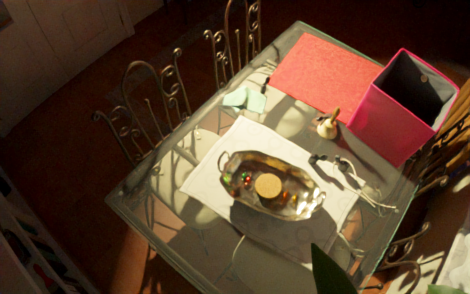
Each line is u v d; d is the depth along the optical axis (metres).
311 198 1.032
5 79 1.864
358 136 1.215
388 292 1.493
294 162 1.163
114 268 1.650
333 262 0.243
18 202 1.698
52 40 2.018
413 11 2.894
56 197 1.858
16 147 2.043
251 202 1.050
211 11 2.789
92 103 2.241
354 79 1.375
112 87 2.319
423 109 1.191
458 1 3.087
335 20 2.749
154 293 1.588
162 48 2.534
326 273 0.234
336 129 1.230
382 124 1.071
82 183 1.912
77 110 2.209
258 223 1.045
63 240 1.719
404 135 1.019
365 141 1.202
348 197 1.091
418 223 1.734
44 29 1.913
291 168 1.085
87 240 1.726
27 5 1.702
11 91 1.956
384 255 1.689
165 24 2.695
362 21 2.757
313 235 1.022
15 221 1.283
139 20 2.605
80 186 1.901
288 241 1.013
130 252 1.700
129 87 2.317
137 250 1.707
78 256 1.675
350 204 1.077
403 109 0.956
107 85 2.330
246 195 1.067
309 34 1.527
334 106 1.294
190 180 1.124
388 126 1.055
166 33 2.631
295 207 1.043
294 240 1.014
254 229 1.034
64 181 1.917
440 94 1.088
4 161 1.983
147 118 2.171
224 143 1.203
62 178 1.927
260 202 1.055
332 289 0.224
